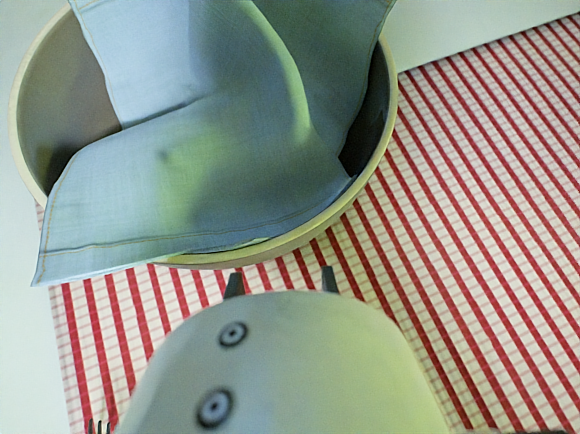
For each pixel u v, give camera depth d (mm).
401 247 214
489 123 248
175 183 165
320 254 211
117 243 138
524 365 191
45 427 176
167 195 162
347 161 218
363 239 215
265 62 183
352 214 221
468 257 212
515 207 225
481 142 242
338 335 60
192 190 168
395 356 61
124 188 158
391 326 72
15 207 219
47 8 282
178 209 162
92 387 182
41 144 173
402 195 226
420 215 222
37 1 284
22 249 209
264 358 54
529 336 196
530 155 239
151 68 228
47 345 190
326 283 95
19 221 216
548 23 285
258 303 68
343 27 196
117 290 200
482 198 227
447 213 222
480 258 212
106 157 168
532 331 197
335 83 223
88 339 190
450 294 204
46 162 170
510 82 261
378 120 188
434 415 54
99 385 182
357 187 151
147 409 52
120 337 191
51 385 183
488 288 206
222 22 187
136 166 163
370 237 215
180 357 59
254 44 183
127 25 213
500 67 266
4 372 185
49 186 158
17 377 184
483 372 189
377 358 58
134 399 59
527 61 269
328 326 61
